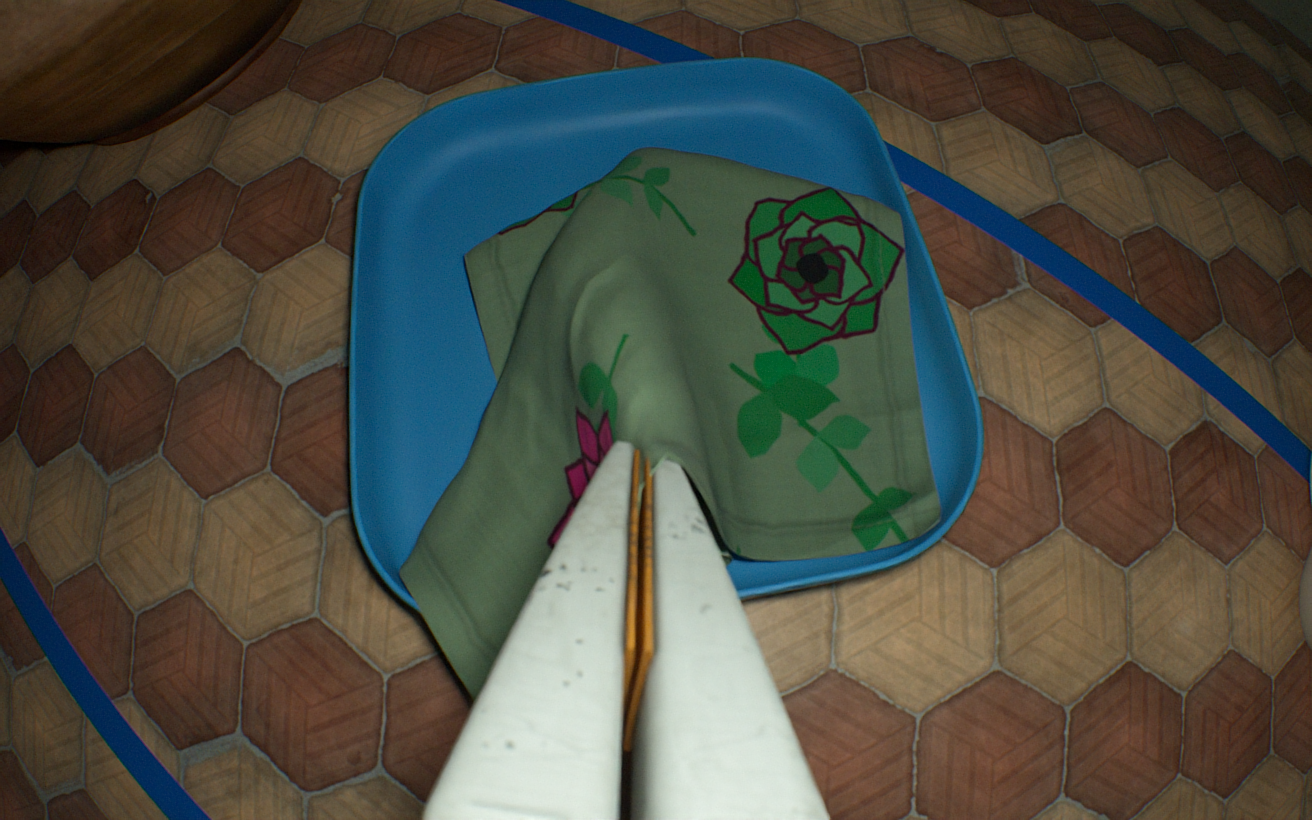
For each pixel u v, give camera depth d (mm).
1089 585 197
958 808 176
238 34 237
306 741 181
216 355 223
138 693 182
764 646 193
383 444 204
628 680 91
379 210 228
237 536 202
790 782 70
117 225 246
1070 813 173
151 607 193
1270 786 167
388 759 181
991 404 217
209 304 230
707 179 226
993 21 283
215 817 170
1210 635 189
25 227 251
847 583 199
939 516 188
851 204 220
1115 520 203
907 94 262
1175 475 208
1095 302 230
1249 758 172
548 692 77
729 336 217
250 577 198
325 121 259
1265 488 206
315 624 193
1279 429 214
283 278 233
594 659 83
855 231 219
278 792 175
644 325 165
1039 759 179
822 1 282
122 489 206
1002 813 174
